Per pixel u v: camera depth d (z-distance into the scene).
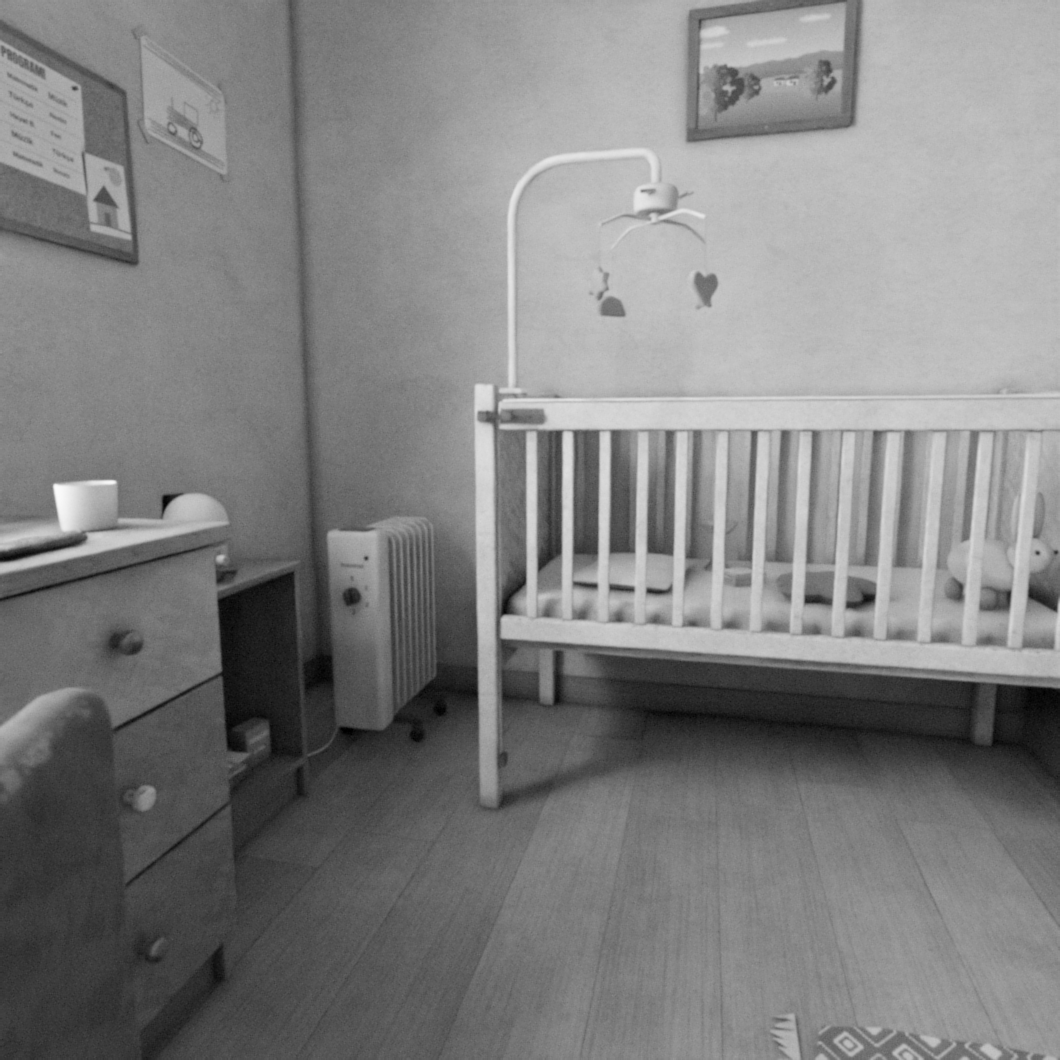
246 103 1.985
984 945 1.219
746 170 1.942
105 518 0.980
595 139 2.022
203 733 1.045
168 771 0.978
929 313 1.886
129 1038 0.342
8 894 0.239
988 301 1.851
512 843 1.514
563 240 2.080
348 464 2.336
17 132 1.317
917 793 1.710
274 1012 1.085
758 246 1.961
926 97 1.822
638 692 2.205
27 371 1.371
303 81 2.197
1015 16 1.756
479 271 2.150
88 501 0.961
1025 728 1.948
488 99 2.075
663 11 1.937
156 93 1.662
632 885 1.376
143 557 0.893
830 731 2.049
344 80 2.167
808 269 1.940
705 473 2.076
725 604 1.544
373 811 1.638
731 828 1.566
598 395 2.117
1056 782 1.760
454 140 2.114
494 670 1.597
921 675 1.428
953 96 1.808
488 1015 1.078
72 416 1.471
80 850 0.295
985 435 1.318
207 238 1.849
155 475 1.699
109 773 0.327
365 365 2.275
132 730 0.913
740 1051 1.016
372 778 1.788
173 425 1.751
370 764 1.860
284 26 2.148
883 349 1.923
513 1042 1.031
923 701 2.021
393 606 1.901
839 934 1.245
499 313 2.153
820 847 1.497
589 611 1.577
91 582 0.845
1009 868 1.426
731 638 1.469
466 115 2.096
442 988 1.130
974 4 1.772
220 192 1.892
